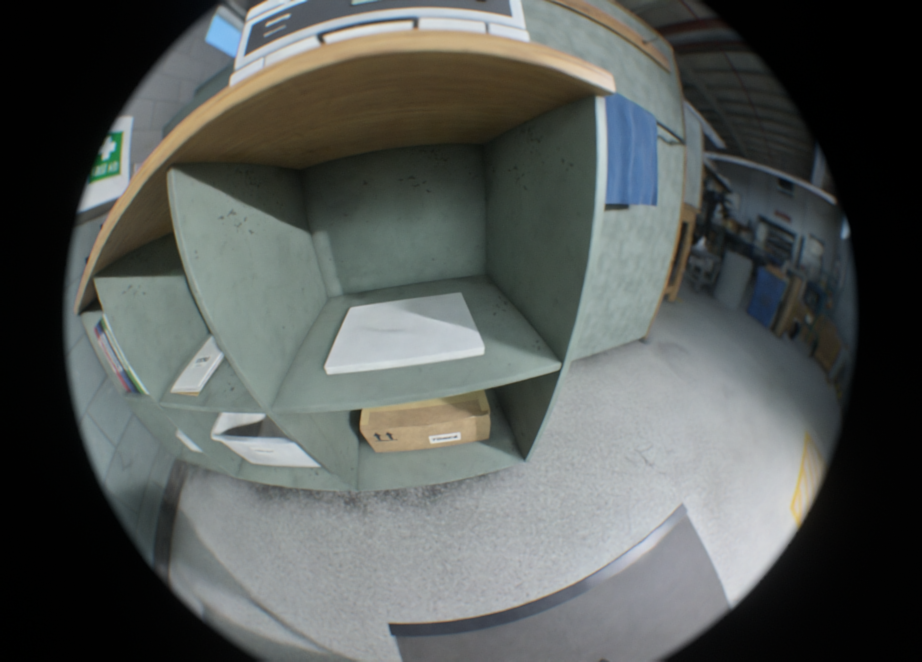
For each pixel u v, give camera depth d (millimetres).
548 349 378
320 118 178
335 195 479
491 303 530
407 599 256
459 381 329
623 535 337
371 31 90
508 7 84
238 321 228
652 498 401
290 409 276
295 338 399
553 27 245
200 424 330
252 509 369
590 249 243
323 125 204
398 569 338
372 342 395
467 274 685
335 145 317
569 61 103
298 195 421
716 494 269
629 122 370
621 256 743
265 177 272
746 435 364
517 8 85
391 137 355
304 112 146
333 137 268
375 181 489
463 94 189
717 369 765
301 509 442
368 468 544
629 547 294
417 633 156
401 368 357
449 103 217
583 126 180
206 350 364
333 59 77
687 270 1924
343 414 567
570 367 997
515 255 464
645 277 838
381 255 596
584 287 271
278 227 346
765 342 769
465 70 130
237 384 300
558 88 149
